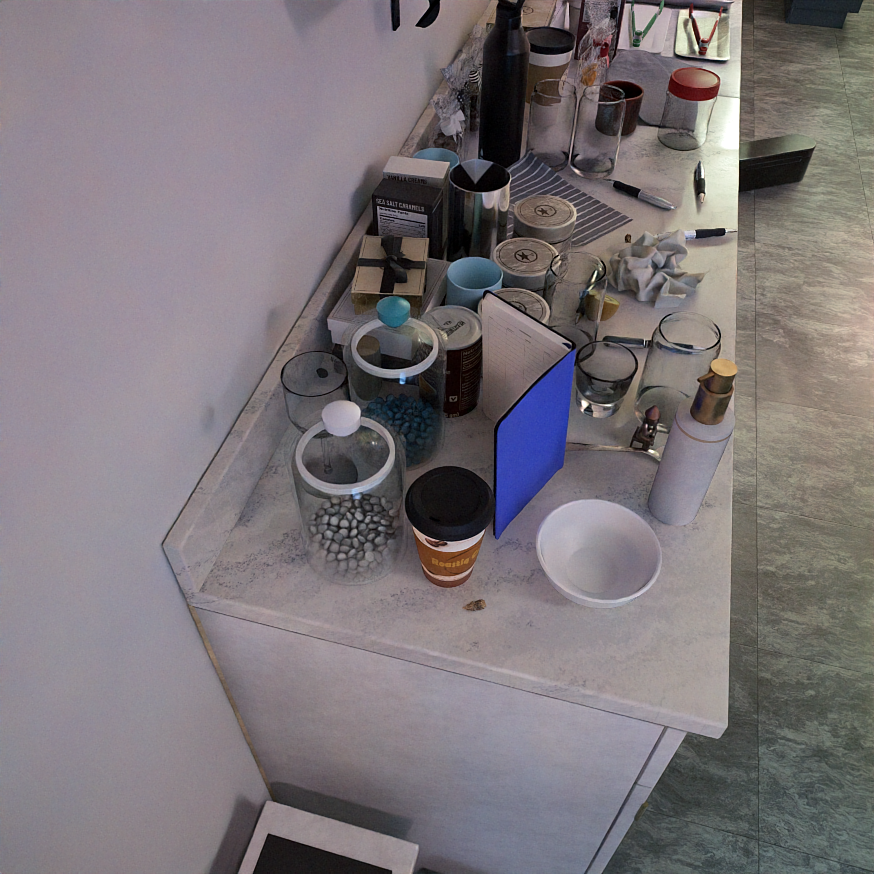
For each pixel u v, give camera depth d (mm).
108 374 609
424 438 907
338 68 937
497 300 831
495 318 838
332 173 985
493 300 831
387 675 815
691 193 1313
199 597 798
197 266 708
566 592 751
